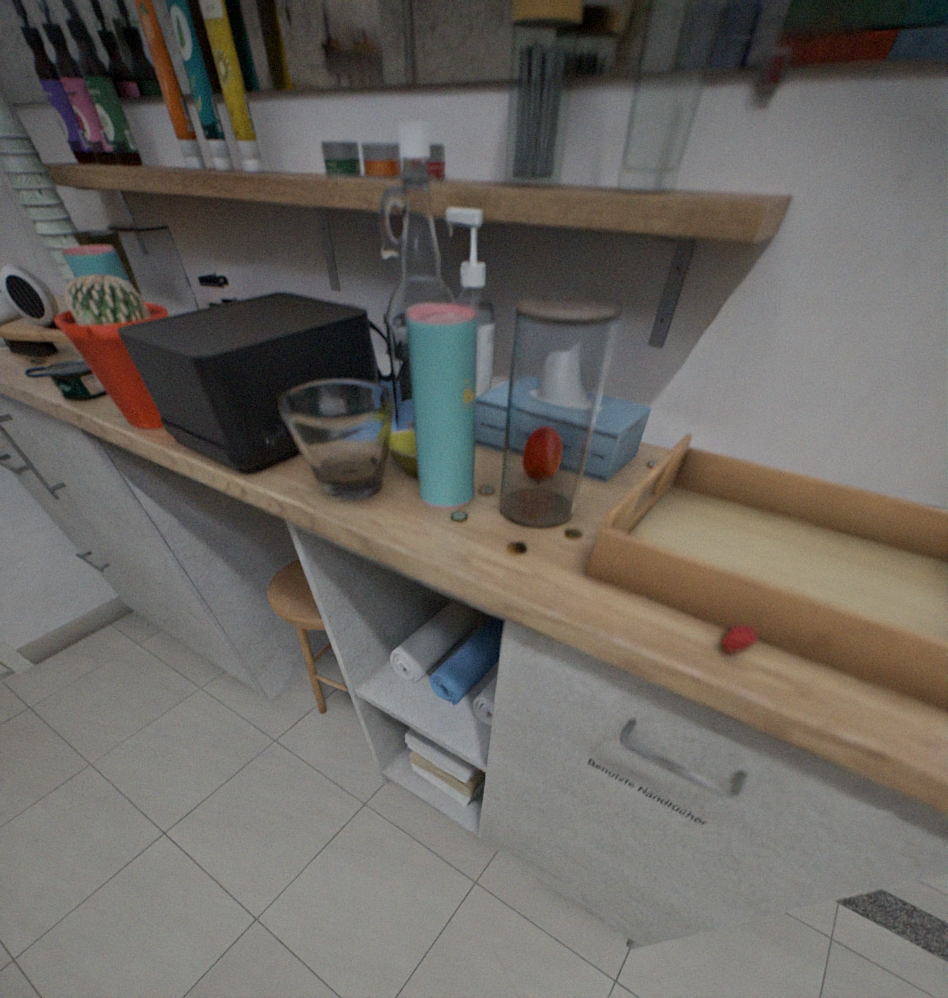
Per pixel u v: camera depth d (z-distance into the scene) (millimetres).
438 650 830
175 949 953
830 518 420
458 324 337
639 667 350
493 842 989
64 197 866
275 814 1144
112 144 655
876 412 441
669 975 928
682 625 353
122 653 1500
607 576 380
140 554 1001
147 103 643
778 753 348
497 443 539
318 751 1262
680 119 386
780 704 304
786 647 333
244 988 910
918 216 353
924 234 357
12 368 734
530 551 415
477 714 775
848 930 983
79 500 979
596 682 413
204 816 1140
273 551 1103
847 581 375
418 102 475
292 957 945
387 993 906
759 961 944
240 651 1178
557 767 573
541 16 348
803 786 357
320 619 903
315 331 470
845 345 422
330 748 1269
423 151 369
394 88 478
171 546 898
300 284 705
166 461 571
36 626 1416
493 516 453
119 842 1097
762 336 450
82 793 1178
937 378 404
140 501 814
